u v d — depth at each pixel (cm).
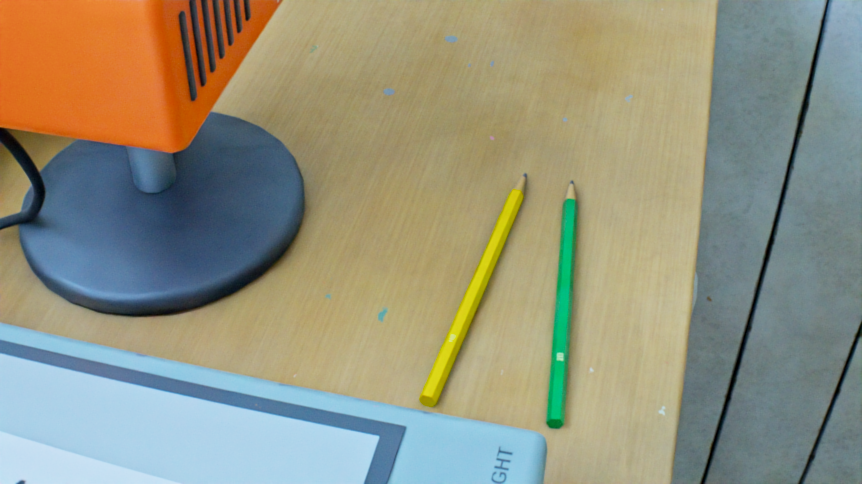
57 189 57.2
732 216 112.3
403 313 53.2
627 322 52.8
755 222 112.1
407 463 40.6
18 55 42.5
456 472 40.3
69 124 44.3
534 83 66.9
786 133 104.3
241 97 65.7
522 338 52.1
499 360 51.1
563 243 55.8
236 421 41.6
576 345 51.8
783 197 109.6
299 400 42.7
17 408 41.8
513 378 50.3
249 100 65.5
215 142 59.7
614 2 73.8
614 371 50.6
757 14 97.0
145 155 54.4
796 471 135.8
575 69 68.0
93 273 52.9
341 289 54.3
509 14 72.5
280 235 55.3
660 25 71.8
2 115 44.9
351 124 63.8
